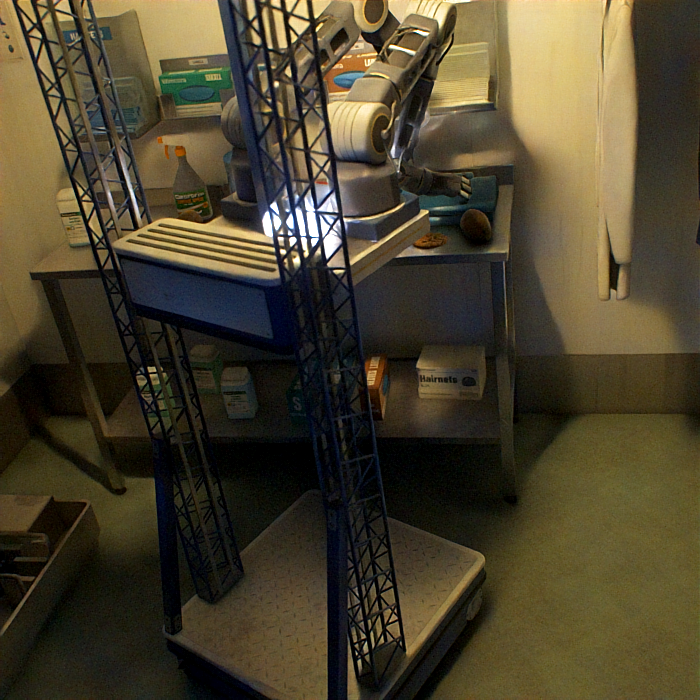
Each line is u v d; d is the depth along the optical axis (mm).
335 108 1687
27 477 3155
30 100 2821
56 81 1581
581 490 2698
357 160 1695
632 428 2933
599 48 2336
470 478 2814
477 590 2240
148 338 1869
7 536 2521
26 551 2607
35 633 2410
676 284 2734
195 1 2562
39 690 2317
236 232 1694
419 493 2783
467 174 2084
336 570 1737
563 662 2169
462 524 2633
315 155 2733
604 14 2031
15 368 3286
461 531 2608
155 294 1705
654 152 2540
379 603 1977
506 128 2580
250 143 1678
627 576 2380
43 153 2910
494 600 2363
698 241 2482
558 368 2962
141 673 2314
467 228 2296
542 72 2482
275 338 1550
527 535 2559
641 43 2400
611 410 3009
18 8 1548
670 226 2643
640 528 2528
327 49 1873
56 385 3420
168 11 2591
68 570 2567
